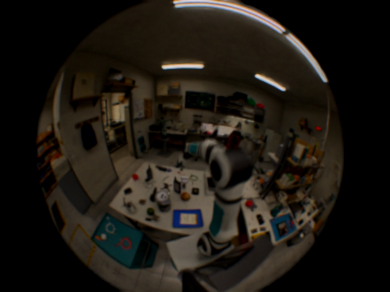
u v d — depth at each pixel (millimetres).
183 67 2189
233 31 469
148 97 2894
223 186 202
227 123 3438
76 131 741
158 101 3421
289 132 2470
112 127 3017
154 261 620
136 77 1940
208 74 2632
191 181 1164
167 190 996
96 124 1185
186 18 341
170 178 1180
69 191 555
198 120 3589
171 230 594
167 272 490
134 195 853
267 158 3190
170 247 308
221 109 3100
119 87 1503
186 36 771
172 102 3393
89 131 968
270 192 837
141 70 2010
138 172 1202
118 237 408
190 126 3732
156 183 1071
